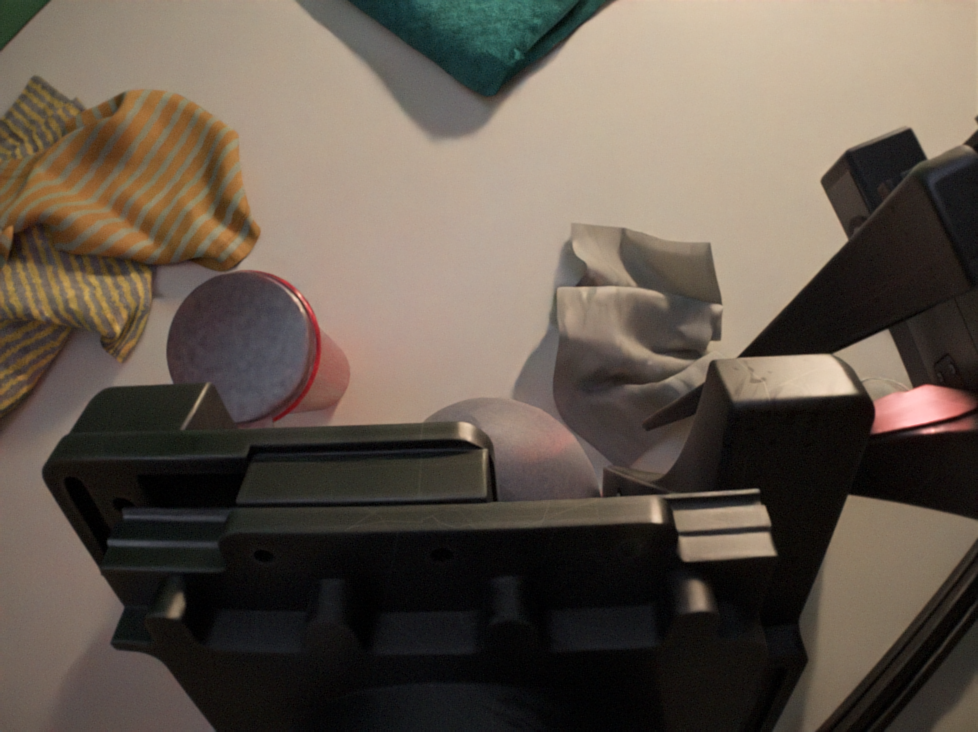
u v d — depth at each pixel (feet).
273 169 1.813
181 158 1.813
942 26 1.836
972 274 0.306
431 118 1.820
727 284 1.766
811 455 0.296
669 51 1.832
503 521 0.239
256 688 0.277
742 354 0.526
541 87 1.825
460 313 1.768
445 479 0.262
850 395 0.280
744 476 0.304
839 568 1.689
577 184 1.797
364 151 1.814
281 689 0.276
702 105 1.815
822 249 1.772
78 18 1.876
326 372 1.400
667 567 0.249
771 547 0.248
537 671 0.260
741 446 0.293
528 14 1.725
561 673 0.261
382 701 0.266
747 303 1.760
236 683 0.275
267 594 0.265
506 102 1.822
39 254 1.679
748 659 0.256
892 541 1.693
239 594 0.266
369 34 1.849
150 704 1.678
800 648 0.361
